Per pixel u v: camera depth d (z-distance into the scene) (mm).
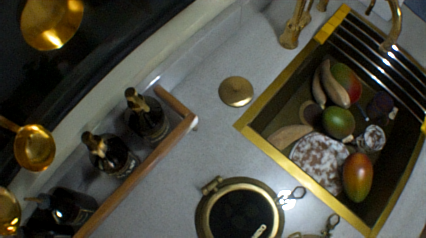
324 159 819
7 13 591
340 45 890
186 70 651
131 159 528
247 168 596
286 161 596
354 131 866
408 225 528
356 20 750
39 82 606
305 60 684
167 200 576
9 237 457
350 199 711
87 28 1610
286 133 817
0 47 644
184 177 593
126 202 576
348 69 843
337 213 552
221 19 624
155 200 577
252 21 731
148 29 563
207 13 595
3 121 277
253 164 598
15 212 351
